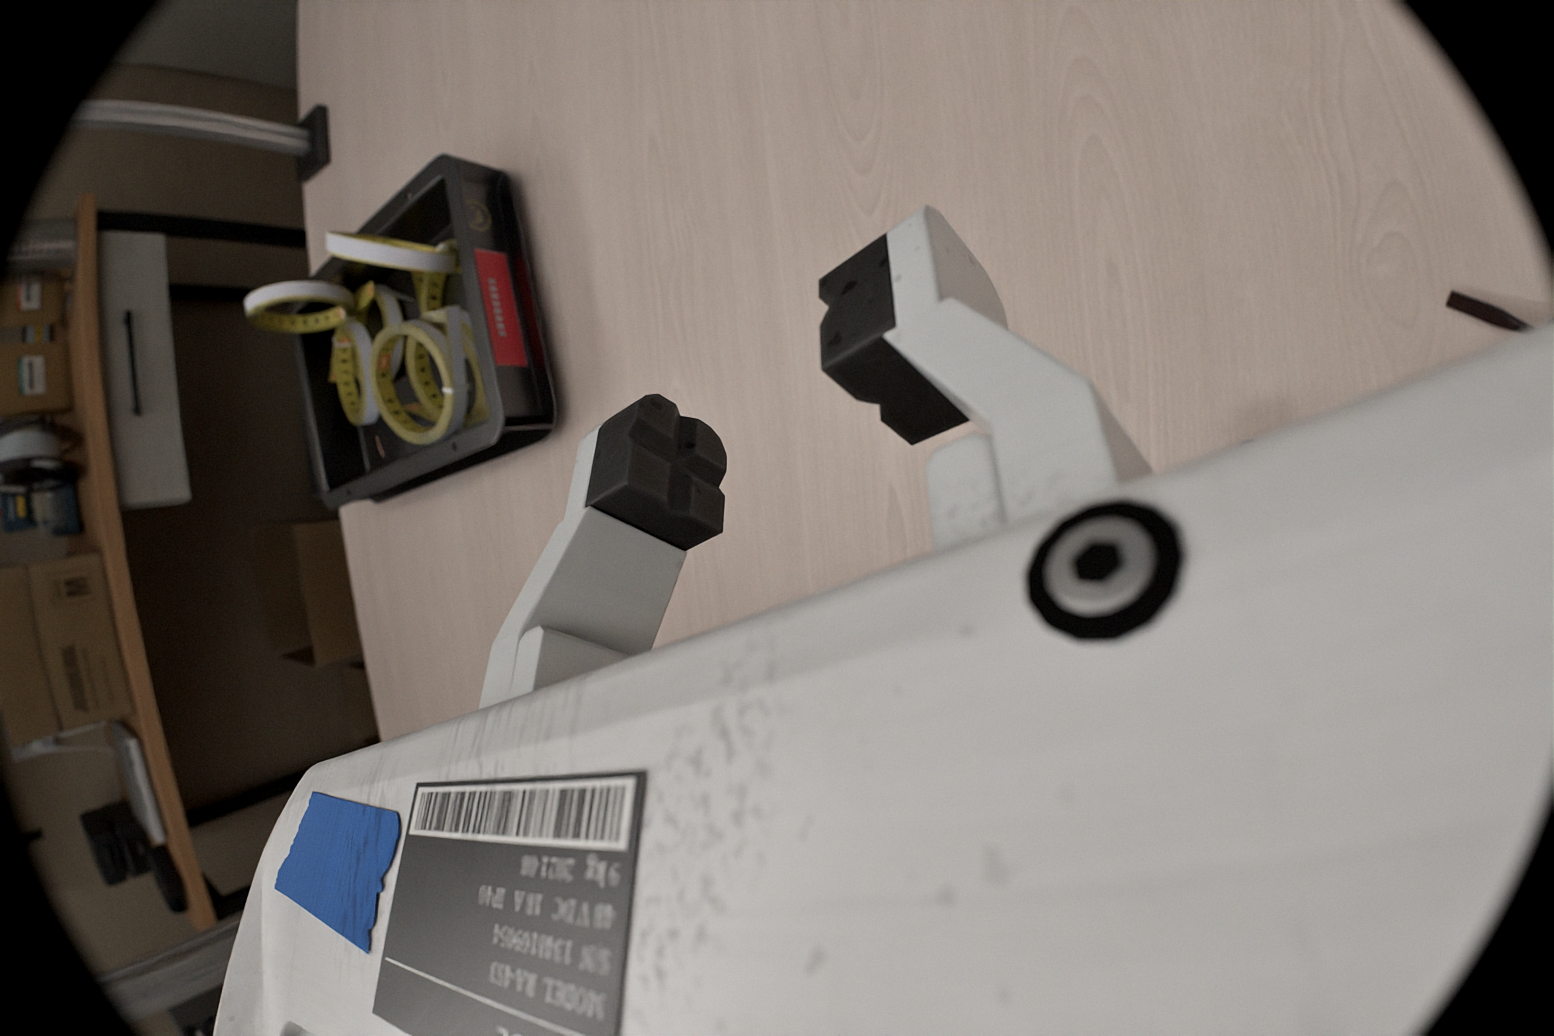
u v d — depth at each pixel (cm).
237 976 9.4
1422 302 22.9
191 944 55.9
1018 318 31.5
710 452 10.8
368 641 72.3
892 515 36.5
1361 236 23.7
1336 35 22.7
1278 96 24.4
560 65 44.9
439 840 7.1
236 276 172.1
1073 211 29.5
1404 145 22.2
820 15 34.3
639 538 10.3
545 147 46.7
